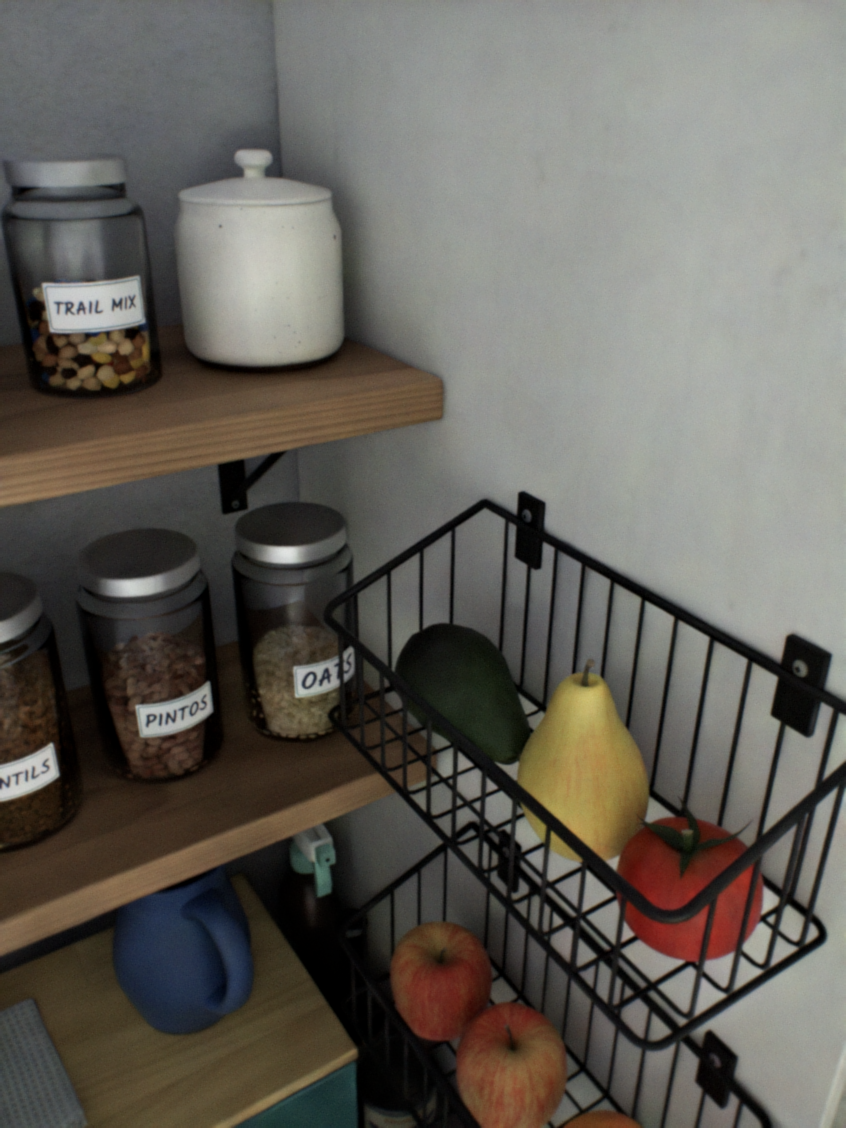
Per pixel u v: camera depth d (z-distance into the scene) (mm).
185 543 707
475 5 528
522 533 602
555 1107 642
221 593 891
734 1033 554
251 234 599
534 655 632
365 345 721
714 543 476
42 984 868
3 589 644
